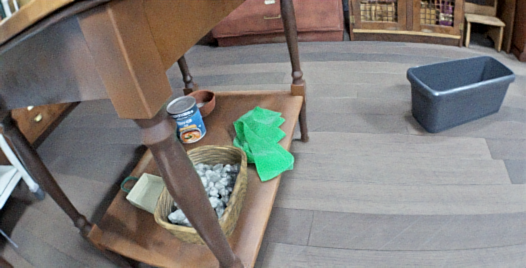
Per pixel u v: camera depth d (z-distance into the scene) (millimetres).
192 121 846
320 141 1116
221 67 1783
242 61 1797
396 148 1016
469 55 1490
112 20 193
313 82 1460
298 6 1714
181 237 588
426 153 967
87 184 1142
